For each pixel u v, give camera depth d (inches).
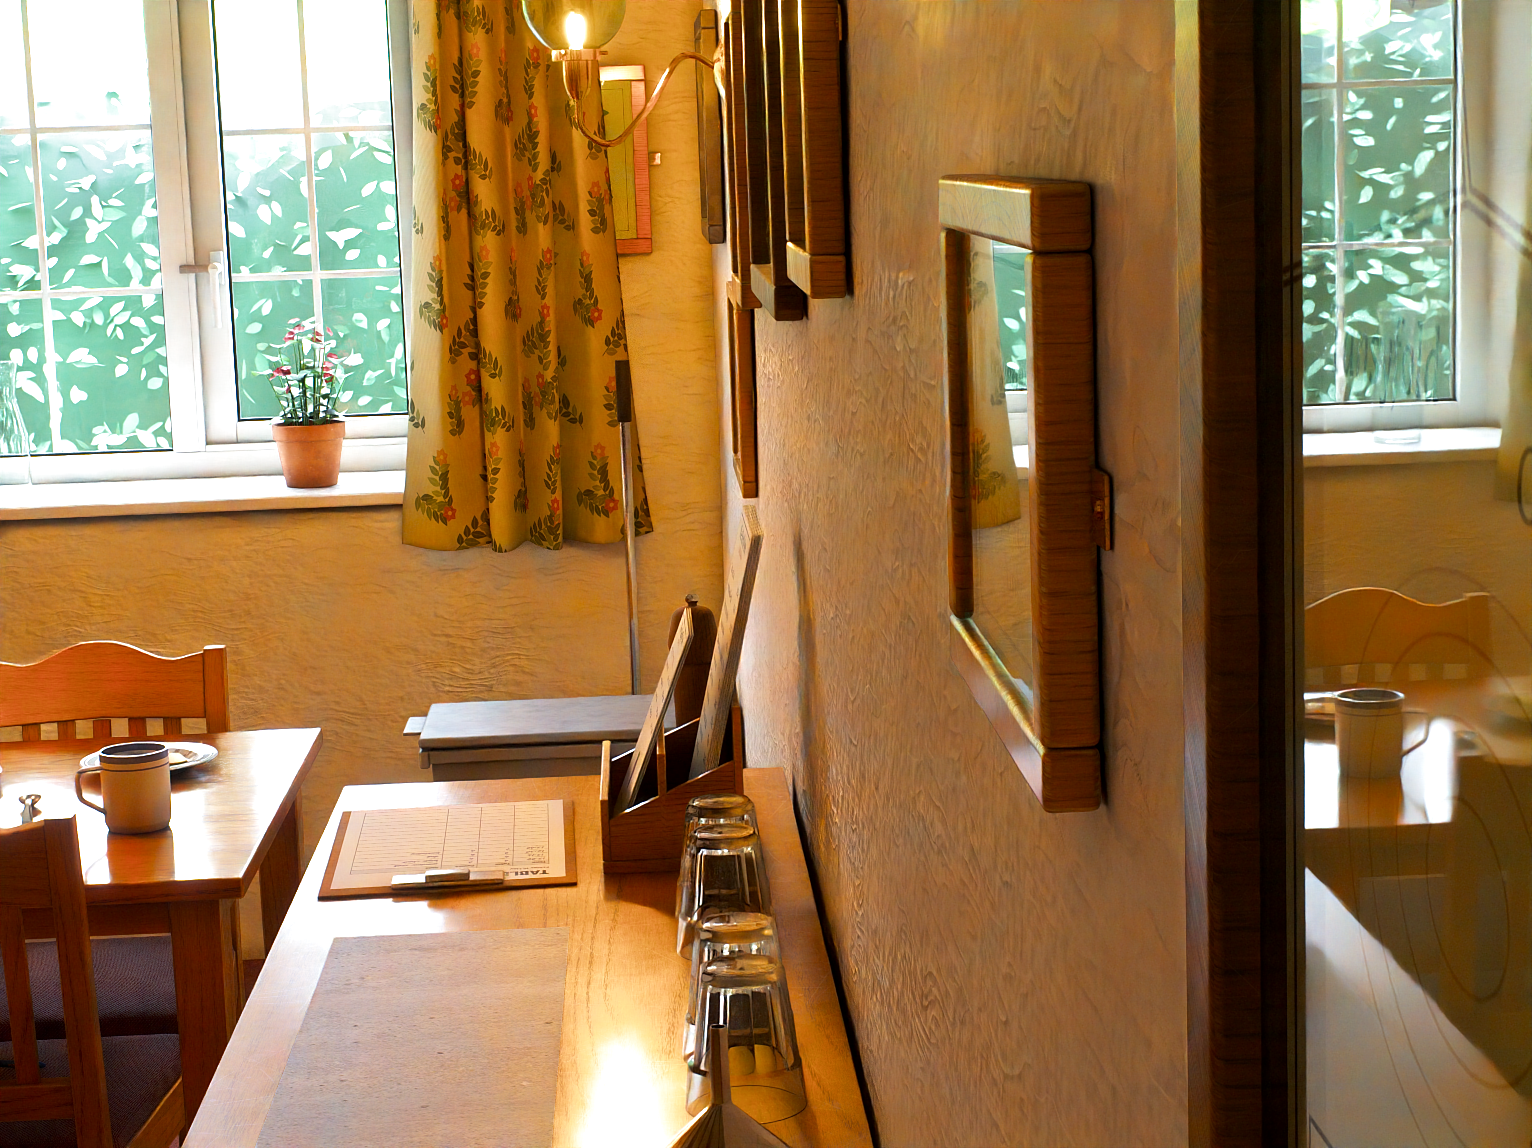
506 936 91.14
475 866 99.77
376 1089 76.71
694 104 202.52
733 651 98.25
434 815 107.64
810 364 88.85
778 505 115.67
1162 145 27.98
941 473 51.12
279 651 207.21
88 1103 119.85
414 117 198.84
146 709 155.08
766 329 118.99
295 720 208.06
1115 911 32.99
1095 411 32.33
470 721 175.54
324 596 206.69
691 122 202.71
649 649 208.48
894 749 63.28
